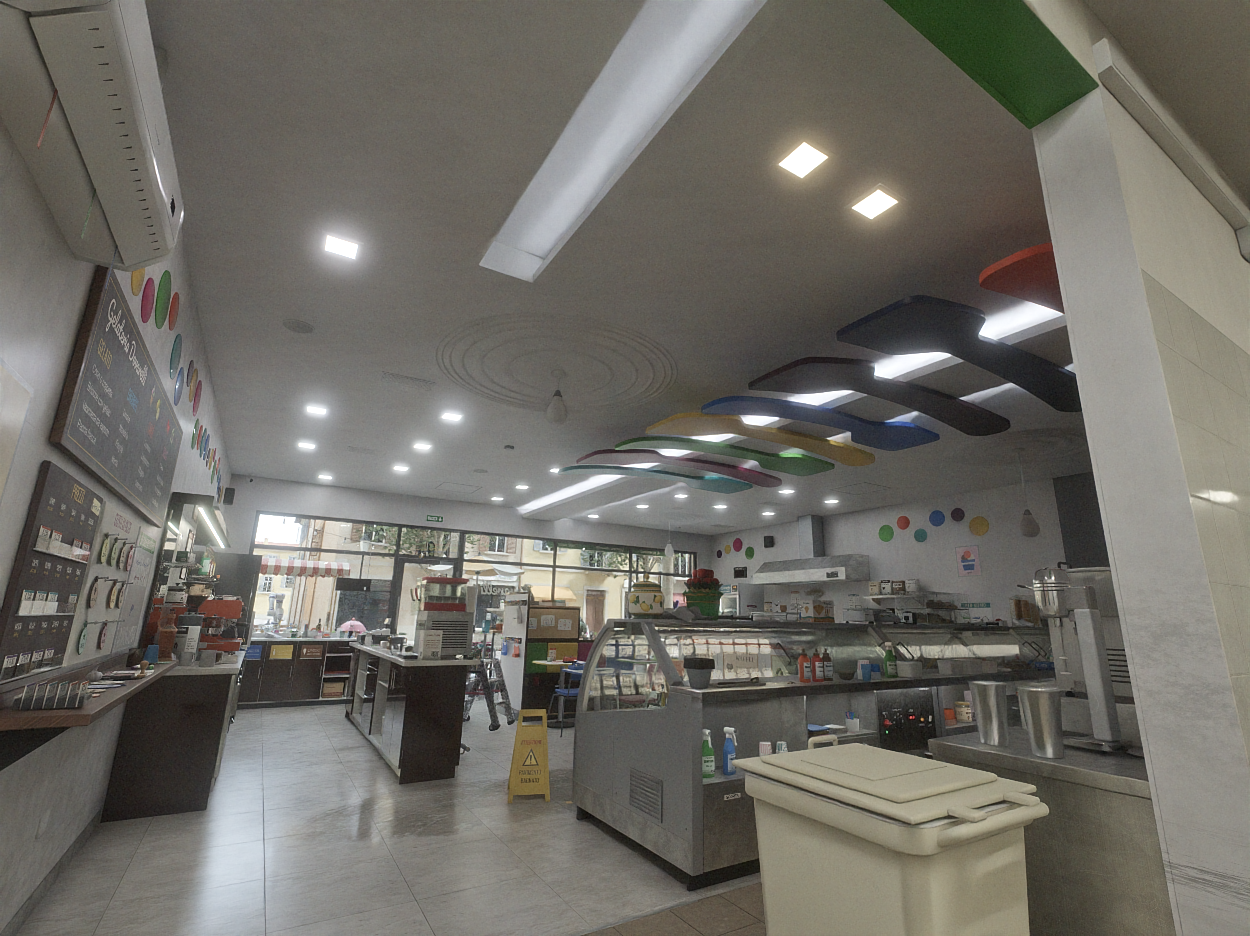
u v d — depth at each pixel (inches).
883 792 50.10
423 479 343.53
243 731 252.89
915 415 211.24
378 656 225.90
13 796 82.16
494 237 122.35
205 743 155.28
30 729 70.66
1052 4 61.20
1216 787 48.87
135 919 98.35
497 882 114.85
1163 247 67.13
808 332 159.70
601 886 113.99
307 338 169.32
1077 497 285.33
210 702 157.51
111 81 50.34
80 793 119.17
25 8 41.87
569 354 176.01
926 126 92.87
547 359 179.75
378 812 153.67
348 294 145.44
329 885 112.04
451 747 188.92
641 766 130.09
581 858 127.03
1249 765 47.79
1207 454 58.65
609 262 130.12
